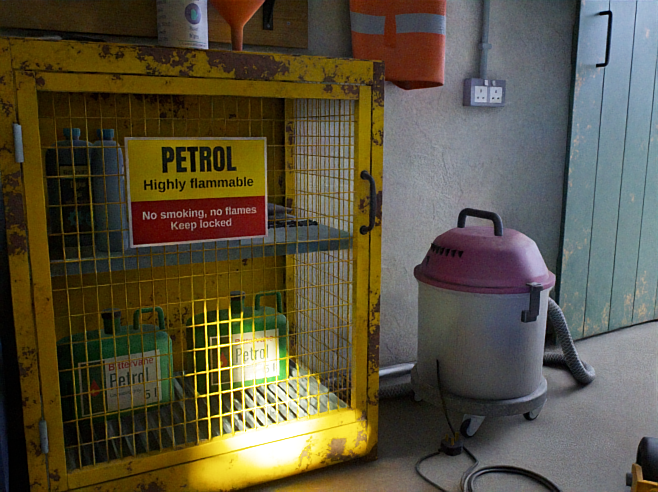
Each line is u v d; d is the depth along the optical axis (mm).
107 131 1172
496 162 2133
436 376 1606
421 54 1690
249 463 1306
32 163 1025
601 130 2172
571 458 1474
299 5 1679
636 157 2303
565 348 1826
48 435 1107
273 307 1822
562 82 2214
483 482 1372
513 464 1447
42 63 1008
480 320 1513
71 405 1370
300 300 1867
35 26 1399
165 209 1142
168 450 1226
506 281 1496
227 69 1149
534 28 2114
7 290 1493
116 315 1434
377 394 1432
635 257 2400
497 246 1525
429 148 1994
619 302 2391
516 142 2160
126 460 1188
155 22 1516
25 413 1083
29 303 1058
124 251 1196
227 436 1284
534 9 2100
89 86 1046
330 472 1411
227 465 1283
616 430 1614
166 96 1584
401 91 1911
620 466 1439
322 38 1762
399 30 1700
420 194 2007
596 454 1493
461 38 1982
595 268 2278
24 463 1442
